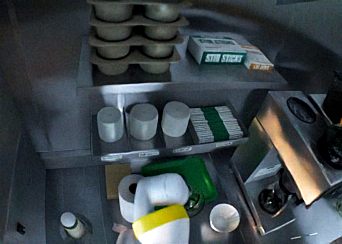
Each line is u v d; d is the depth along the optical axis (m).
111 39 0.427
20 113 0.765
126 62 0.460
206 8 0.660
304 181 0.665
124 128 0.817
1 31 0.514
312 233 0.919
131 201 0.745
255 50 0.673
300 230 0.933
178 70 0.548
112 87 0.474
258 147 0.940
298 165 0.698
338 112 0.806
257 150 0.948
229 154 1.254
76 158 1.000
